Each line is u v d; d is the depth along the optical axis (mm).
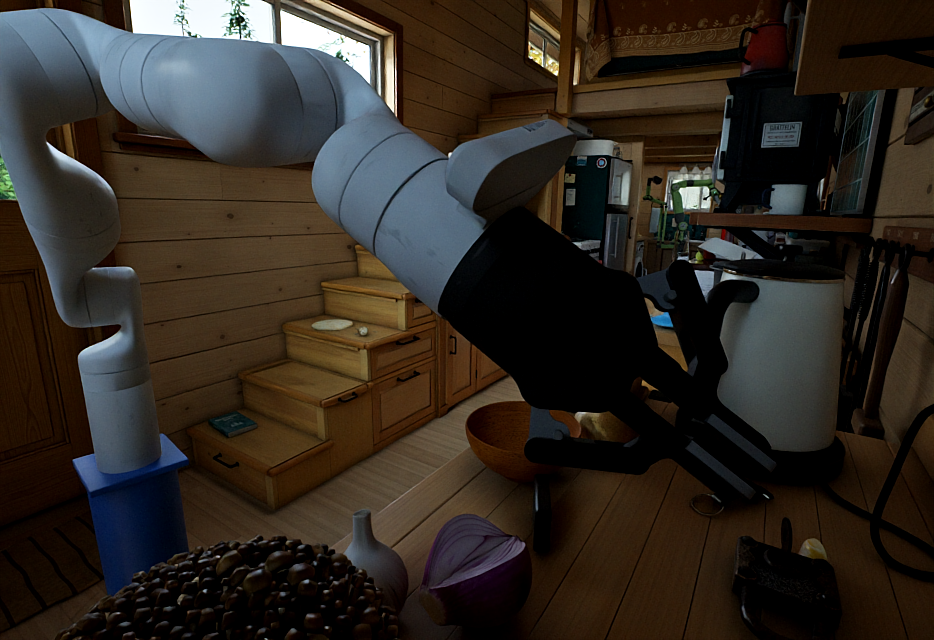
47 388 1712
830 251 1822
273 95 248
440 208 226
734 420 222
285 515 1787
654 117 4096
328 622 182
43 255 570
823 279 463
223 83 239
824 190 2278
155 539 781
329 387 2078
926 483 487
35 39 375
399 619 311
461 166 183
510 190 212
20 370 1632
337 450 2054
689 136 4862
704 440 541
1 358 1585
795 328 468
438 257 225
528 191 234
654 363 221
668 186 6625
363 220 243
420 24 2958
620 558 373
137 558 768
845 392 841
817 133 1294
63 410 1754
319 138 285
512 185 209
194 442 2077
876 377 659
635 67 3113
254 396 2221
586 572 357
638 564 366
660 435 220
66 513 1738
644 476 491
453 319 237
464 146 185
